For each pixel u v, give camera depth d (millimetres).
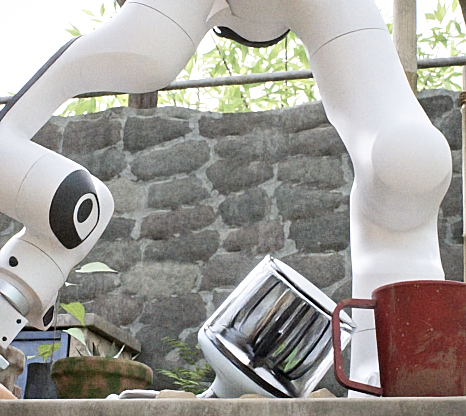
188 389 4772
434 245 1533
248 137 5380
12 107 1553
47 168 1491
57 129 5703
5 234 5612
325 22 1560
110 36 1553
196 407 1110
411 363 1142
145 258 5366
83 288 5391
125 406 1131
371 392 1169
